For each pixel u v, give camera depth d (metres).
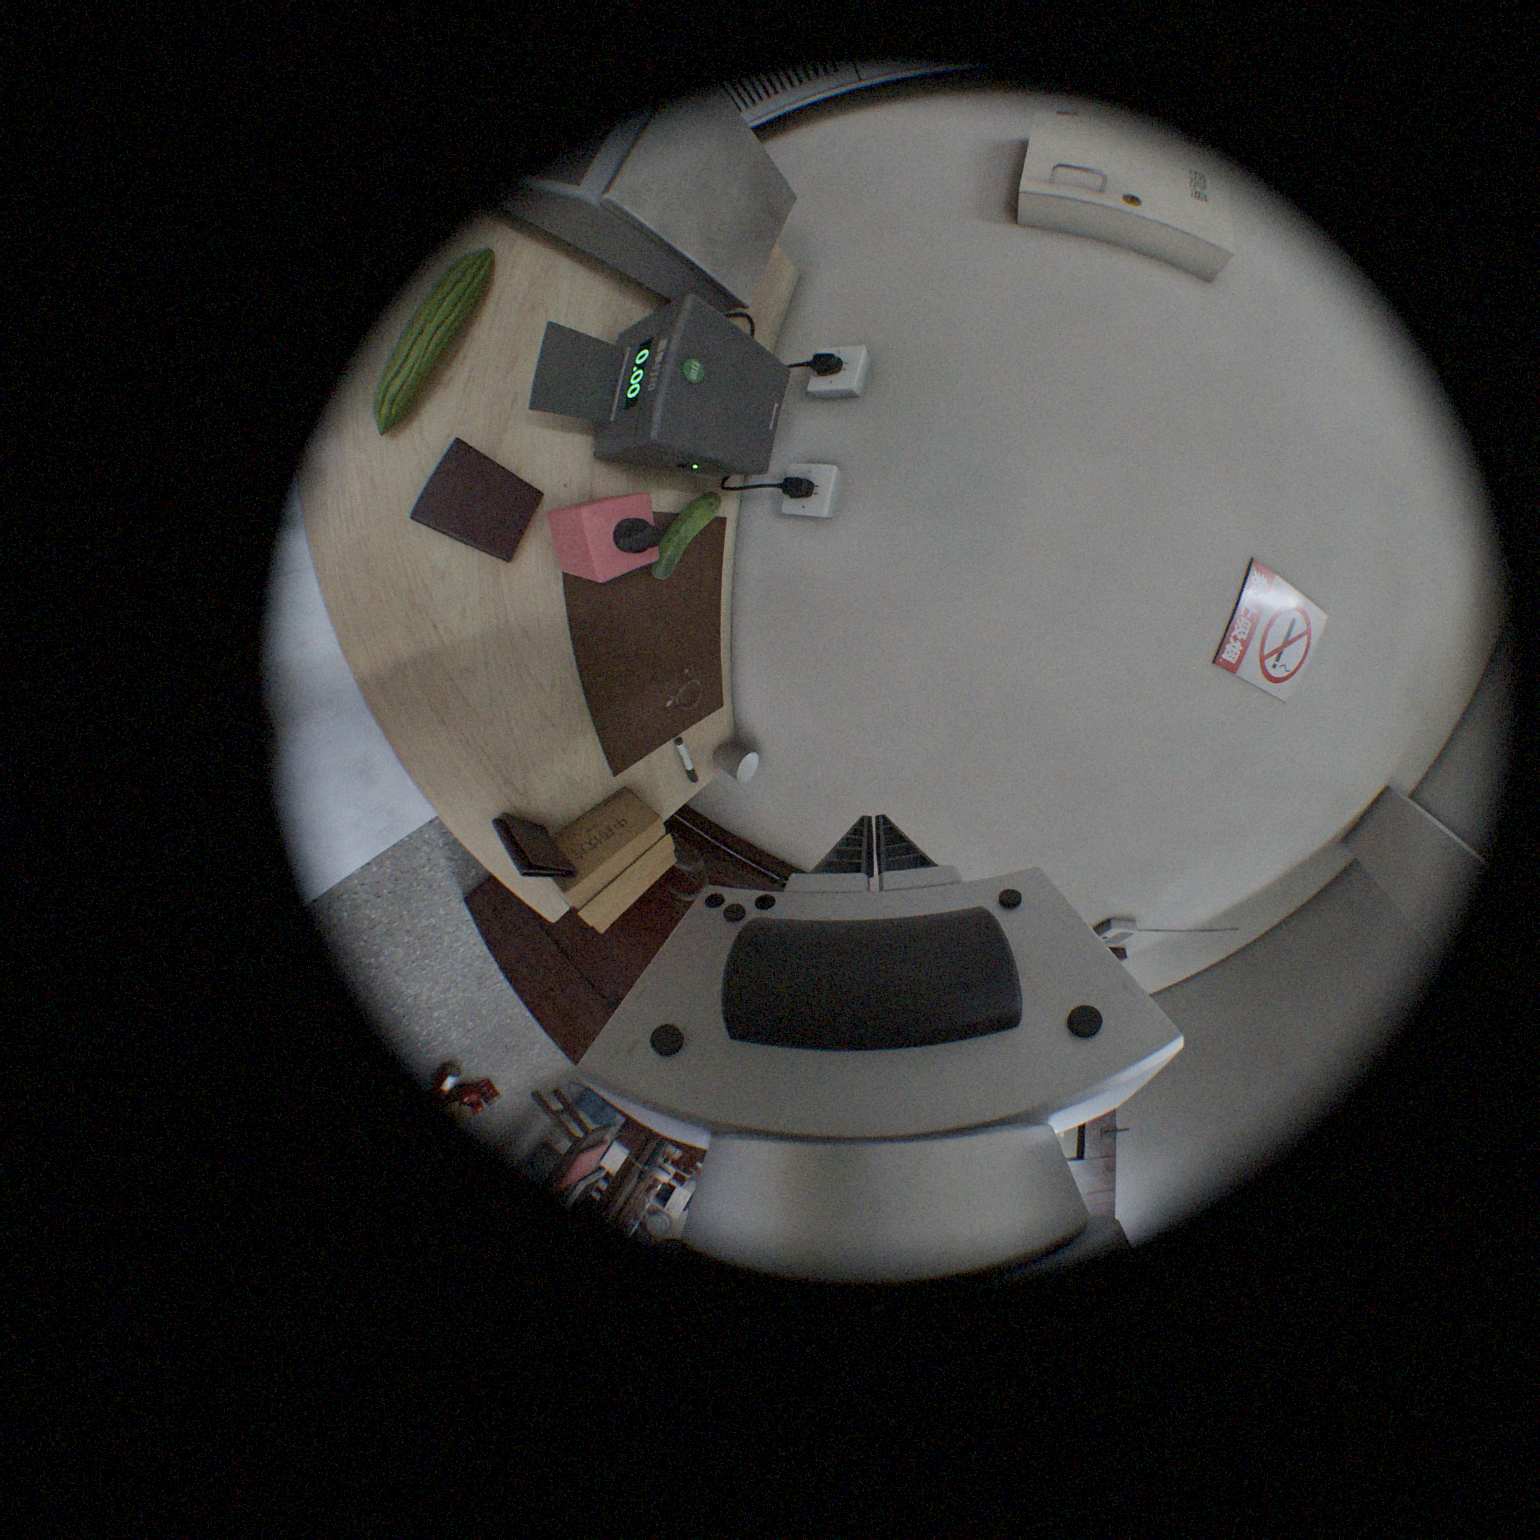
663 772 0.480
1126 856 0.524
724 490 0.425
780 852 0.883
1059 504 0.349
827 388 0.332
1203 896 0.500
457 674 0.124
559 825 0.260
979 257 0.194
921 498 0.401
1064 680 0.439
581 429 0.168
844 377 0.320
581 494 0.209
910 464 0.385
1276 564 0.244
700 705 0.551
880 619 0.490
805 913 0.060
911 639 0.488
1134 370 0.224
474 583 0.126
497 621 0.161
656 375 0.146
